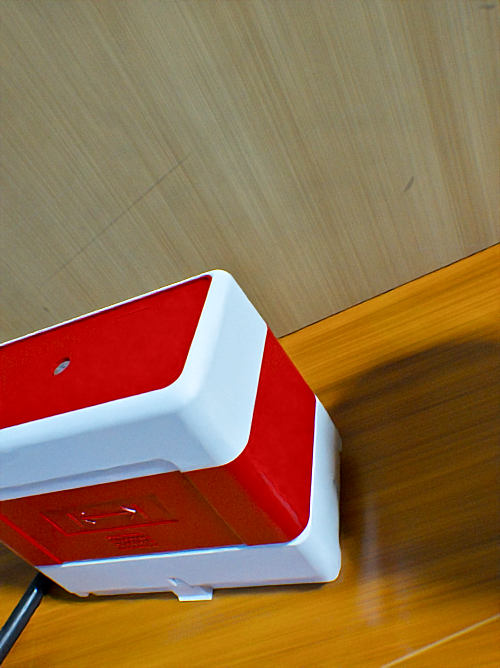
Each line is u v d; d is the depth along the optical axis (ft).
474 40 0.480
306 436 0.401
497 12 0.468
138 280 0.612
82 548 0.421
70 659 0.476
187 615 0.454
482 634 0.344
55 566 0.454
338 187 0.559
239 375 0.331
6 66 0.467
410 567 0.396
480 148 0.543
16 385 0.385
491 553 0.377
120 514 0.374
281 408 0.374
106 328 0.384
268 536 0.357
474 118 0.524
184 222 0.571
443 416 0.480
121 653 0.457
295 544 0.362
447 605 0.366
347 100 0.505
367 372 0.565
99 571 0.446
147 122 0.505
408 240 0.604
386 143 0.533
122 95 0.488
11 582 0.585
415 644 0.358
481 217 0.592
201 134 0.515
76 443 0.321
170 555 0.405
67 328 0.418
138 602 0.487
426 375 0.524
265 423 0.343
